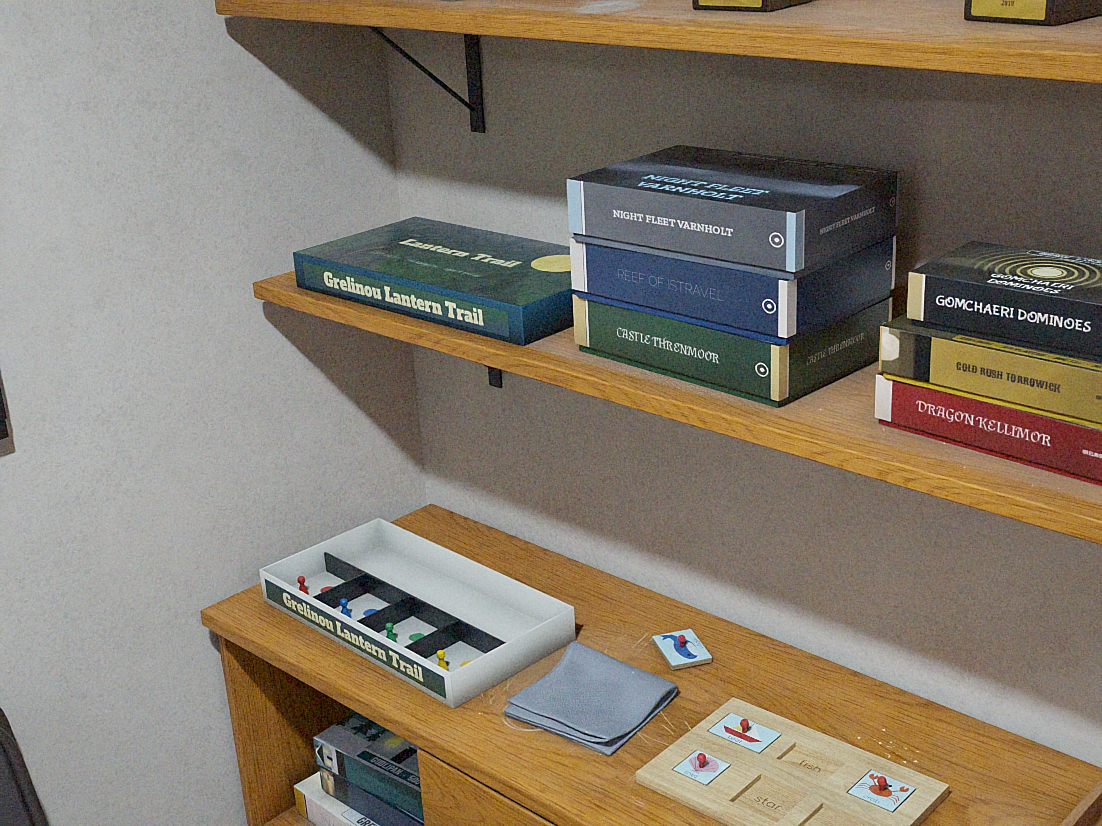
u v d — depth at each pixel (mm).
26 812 1722
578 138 1801
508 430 2069
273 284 1873
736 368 1415
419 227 1922
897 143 1494
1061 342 1205
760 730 1603
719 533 1842
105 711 1912
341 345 2064
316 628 1878
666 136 1703
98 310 1772
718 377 1436
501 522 2146
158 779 2002
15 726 1819
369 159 2025
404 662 1744
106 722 1917
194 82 1797
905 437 1317
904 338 1288
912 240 1517
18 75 1633
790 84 1562
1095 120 1343
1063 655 1545
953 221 1477
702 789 1512
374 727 2043
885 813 1461
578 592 1940
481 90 1889
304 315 2004
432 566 2007
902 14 1280
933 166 1473
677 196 1395
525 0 1535
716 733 1602
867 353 1480
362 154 2014
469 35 1869
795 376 1399
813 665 1745
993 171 1429
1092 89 1336
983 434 1266
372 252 1818
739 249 1366
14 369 1709
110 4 1693
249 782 2058
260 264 1931
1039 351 1221
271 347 1975
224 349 1920
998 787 1511
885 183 1424
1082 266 1269
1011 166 1415
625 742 1618
